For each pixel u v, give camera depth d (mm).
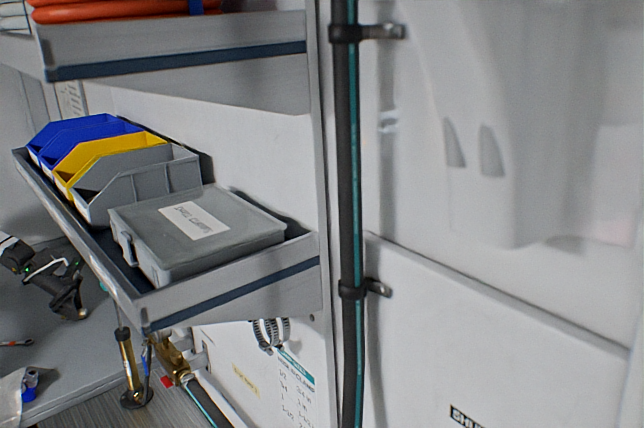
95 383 1344
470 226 361
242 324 871
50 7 472
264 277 573
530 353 402
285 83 526
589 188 348
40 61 389
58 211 733
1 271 1990
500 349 426
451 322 464
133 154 815
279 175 643
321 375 691
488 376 444
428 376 509
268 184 672
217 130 753
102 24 407
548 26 298
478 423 469
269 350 699
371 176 532
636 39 304
